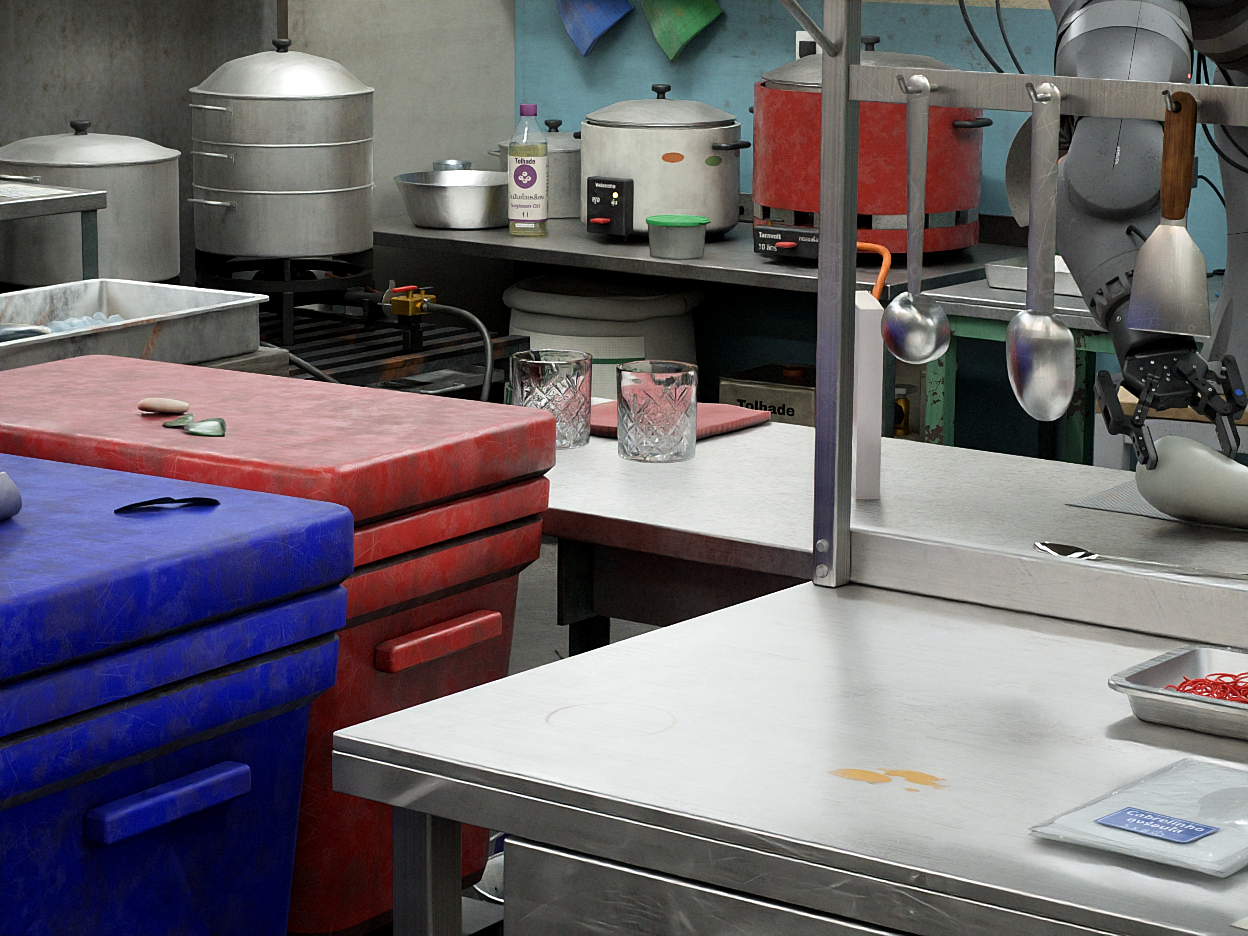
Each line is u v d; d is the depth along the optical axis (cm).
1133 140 309.9
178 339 364.6
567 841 220.5
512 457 299.8
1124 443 366.0
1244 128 366.9
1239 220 368.5
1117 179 308.4
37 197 534.8
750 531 300.5
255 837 260.2
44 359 346.6
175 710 246.9
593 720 236.0
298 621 257.6
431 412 304.5
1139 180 308.4
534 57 728.3
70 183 575.6
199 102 624.2
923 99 262.3
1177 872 202.2
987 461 335.1
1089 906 195.8
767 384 661.1
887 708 239.8
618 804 217.2
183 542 248.0
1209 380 371.3
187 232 654.2
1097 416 366.2
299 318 660.2
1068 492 319.5
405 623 292.6
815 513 277.8
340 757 232.5
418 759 227.8
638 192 651.6
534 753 227.4
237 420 299.6
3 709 230.0
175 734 247.3
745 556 297.5
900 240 620.6
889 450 340.7
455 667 300.7
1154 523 305.3
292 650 258.5
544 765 224.5
